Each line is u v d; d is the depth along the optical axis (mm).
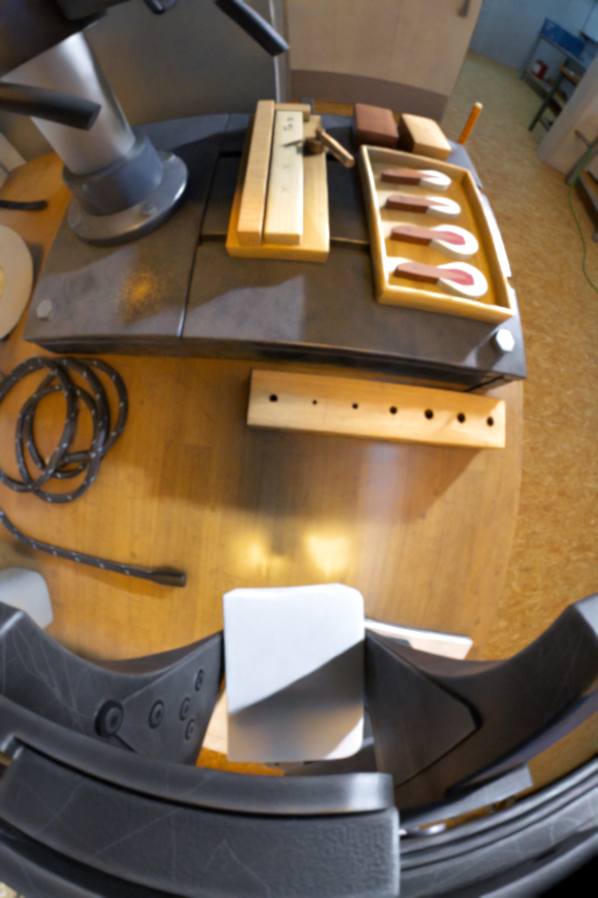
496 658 905
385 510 246
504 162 1171
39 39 57
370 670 85
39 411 296
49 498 276
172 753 53
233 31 194
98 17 65
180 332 227
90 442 285
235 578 255
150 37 197
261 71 260
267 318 220
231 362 277
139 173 198
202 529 263
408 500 245
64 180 190
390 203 208
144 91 295
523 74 1151
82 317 239
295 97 1359
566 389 1009
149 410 281
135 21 166
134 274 238
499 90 1257
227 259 230
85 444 285
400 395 221
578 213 1063
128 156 183
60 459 271
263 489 261
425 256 207
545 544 948
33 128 326
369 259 217
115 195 205
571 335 1026
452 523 236
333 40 860
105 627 262
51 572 275
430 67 841
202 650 83
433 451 247
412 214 212
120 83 273
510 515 228
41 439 292
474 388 227
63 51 79
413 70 912
